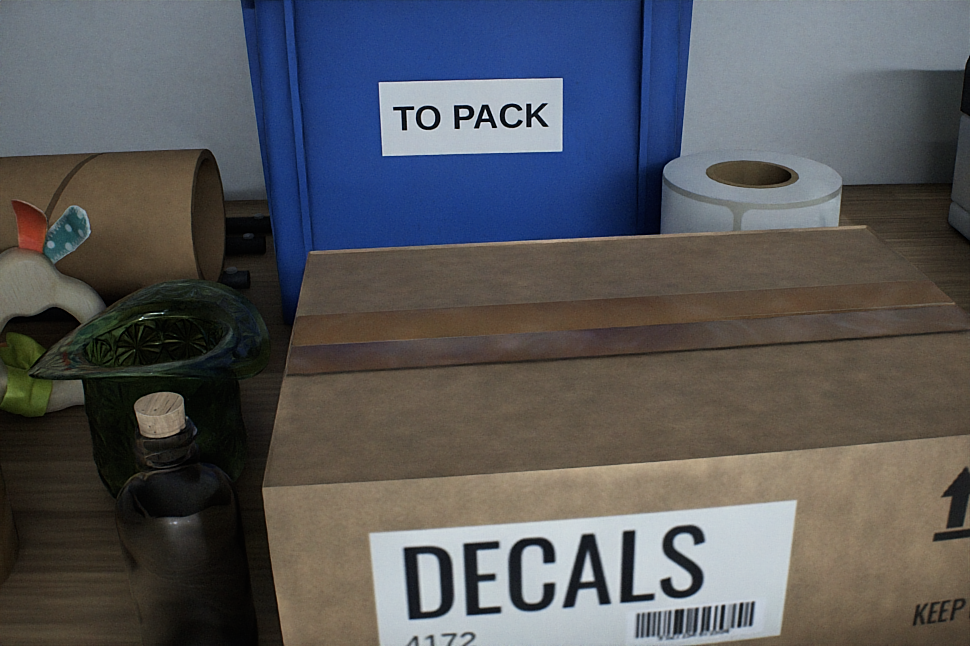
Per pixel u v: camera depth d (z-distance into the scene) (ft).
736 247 1.595
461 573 1.069
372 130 1.889
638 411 1.149
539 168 1.937
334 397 1.174
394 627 1.085
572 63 1.871
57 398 1.702
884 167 2.830
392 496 1.027
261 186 2.724
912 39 2.706
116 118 2.629
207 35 2.573
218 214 2.189
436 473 1.040
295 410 1.148
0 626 1.233
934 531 1.129
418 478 1.032
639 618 1.119
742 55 2.691
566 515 1.059
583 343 1.287
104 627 1.241
